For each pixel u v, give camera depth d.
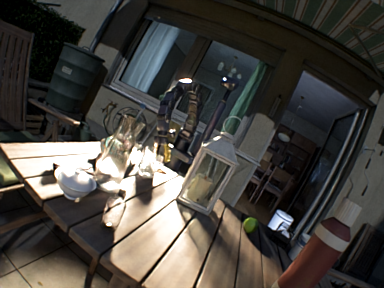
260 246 0.677
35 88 2.280
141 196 0.629
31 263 0.779
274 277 0.499
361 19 1.151
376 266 1.793
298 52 2.102
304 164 5.996
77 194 0.405
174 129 2.280
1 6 1.439
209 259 0.475
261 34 2.207
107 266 0.324
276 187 4.651
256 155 2.255
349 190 1.965
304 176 5.960
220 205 0.894
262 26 2.199
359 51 1.682
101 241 0.361
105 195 0.526
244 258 0.546
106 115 2.531
